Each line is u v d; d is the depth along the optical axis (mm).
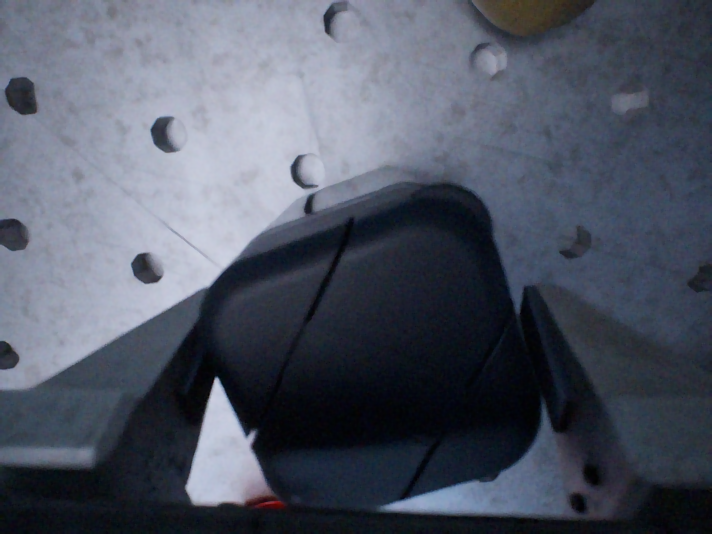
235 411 83
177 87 164
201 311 79
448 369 79
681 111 163
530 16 127
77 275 182
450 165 169
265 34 159
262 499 206
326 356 78
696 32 157
